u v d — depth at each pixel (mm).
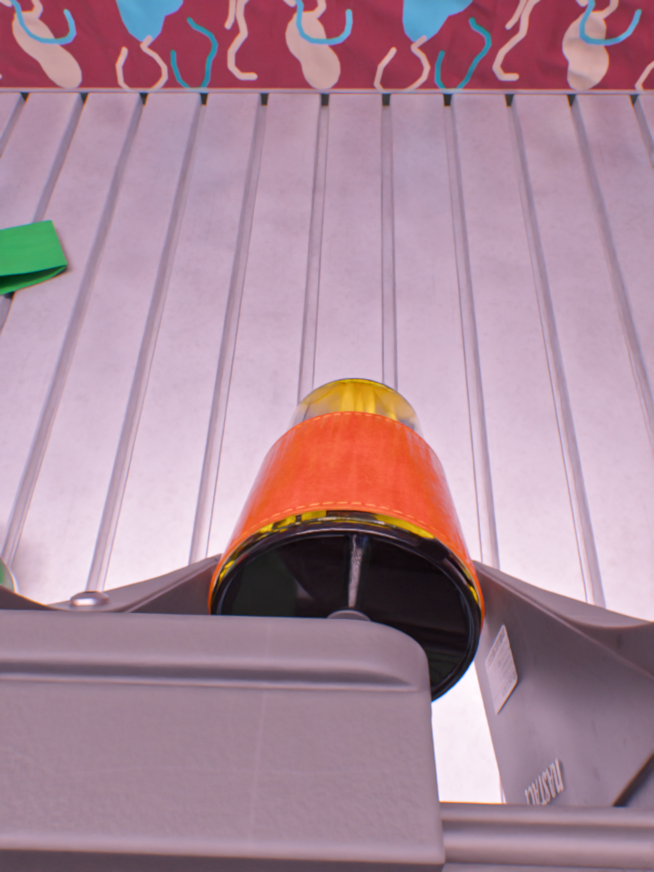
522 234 474
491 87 555
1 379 417
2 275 457
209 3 499
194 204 496
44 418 406
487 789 297
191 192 503
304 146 529
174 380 414
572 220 481
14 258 448
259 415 400
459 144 527
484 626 131
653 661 65
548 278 453
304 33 518
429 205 491
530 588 112
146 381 428
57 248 461
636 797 69
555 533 358
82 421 400
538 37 515
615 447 385
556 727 91
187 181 527
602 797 76
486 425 394
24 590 347
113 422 399
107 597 91
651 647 66
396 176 508
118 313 443
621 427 391
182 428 396
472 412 412
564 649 87
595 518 362
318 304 444
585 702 80
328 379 413
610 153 518
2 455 389
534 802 100
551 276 453
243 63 542
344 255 467
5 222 490
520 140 532
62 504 372
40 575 351
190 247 473
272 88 562
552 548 354
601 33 511
